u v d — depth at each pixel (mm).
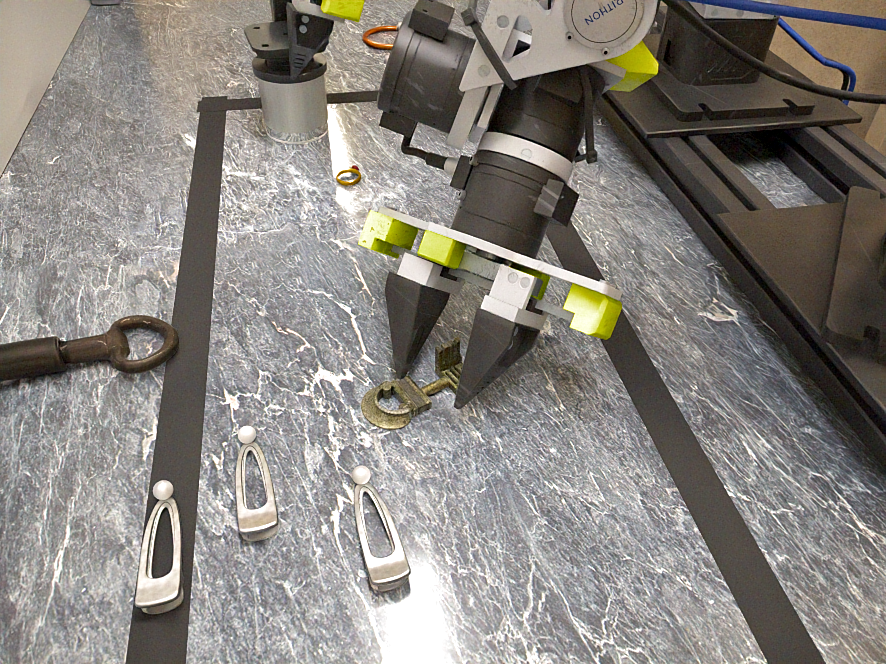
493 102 385
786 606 334
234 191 596
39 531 355
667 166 611
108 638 316
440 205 587
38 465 385
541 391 434
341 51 829
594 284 371
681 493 380
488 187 396
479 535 359
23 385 428
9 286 497
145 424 407
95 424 407
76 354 429
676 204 588
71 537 353
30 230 547
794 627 327
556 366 450
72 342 431
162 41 840
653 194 608
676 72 653
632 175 631
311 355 452
